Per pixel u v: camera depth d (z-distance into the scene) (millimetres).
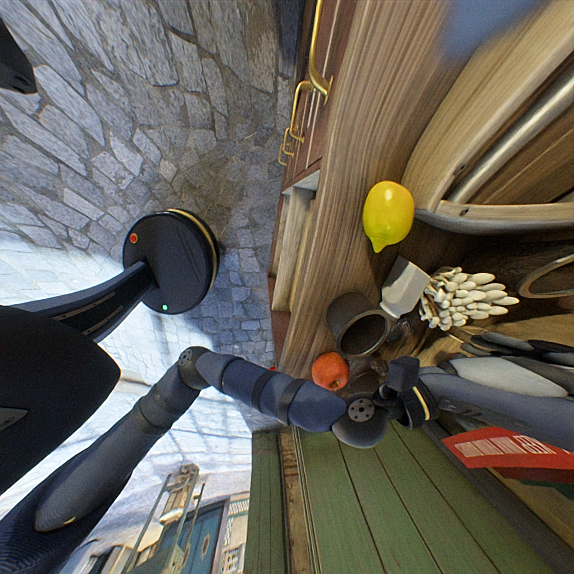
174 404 264
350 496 271
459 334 293
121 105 629
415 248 217
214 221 909
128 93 618
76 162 697
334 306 233
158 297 797
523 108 159
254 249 1002
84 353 237
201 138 683
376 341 218
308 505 265
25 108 649
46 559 197
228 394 257
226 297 1118
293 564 1352
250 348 1320
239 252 1000
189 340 1256
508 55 121
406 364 107
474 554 282
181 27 573
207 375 270
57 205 768
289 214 526
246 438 2322
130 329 1182
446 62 138
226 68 599
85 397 237
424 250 219
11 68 152
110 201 765
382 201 144
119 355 1324
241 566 4652
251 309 1169
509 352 175
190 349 320
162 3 563
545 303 252
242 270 1051
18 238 837
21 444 207
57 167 708
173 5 563
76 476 209
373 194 153
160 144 676
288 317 647
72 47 594
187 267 746
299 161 394
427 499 300
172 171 742
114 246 877
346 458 313
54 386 215
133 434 223
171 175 751
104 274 951
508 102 113
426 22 129
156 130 654
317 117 250
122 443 219
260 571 1306
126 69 601
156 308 823
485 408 137
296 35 589
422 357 312
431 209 137
